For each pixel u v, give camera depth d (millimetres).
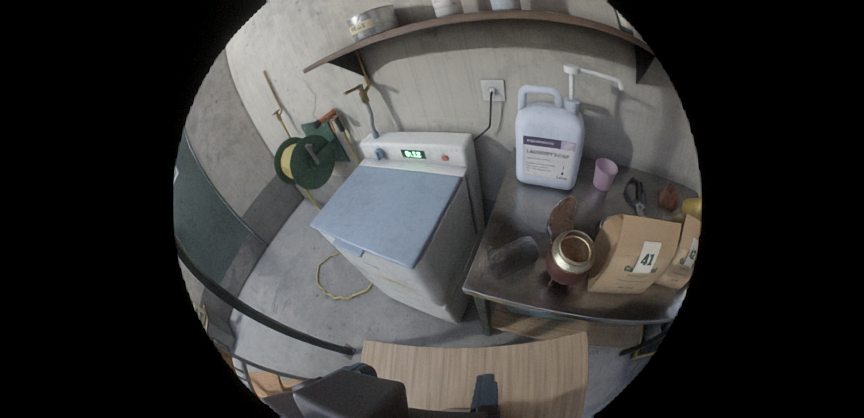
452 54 606
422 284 686
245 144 1569
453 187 721
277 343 1192
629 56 316
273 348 1156
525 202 587
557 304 386
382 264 689
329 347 963
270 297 1522
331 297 1440
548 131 468
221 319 1240
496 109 703
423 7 493
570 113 438
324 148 1151
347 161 1333
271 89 1051
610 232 339
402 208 710
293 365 1057
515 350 390
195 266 339
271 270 1745
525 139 515
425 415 61
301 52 774
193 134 889
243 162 1593
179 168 774
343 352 1065
